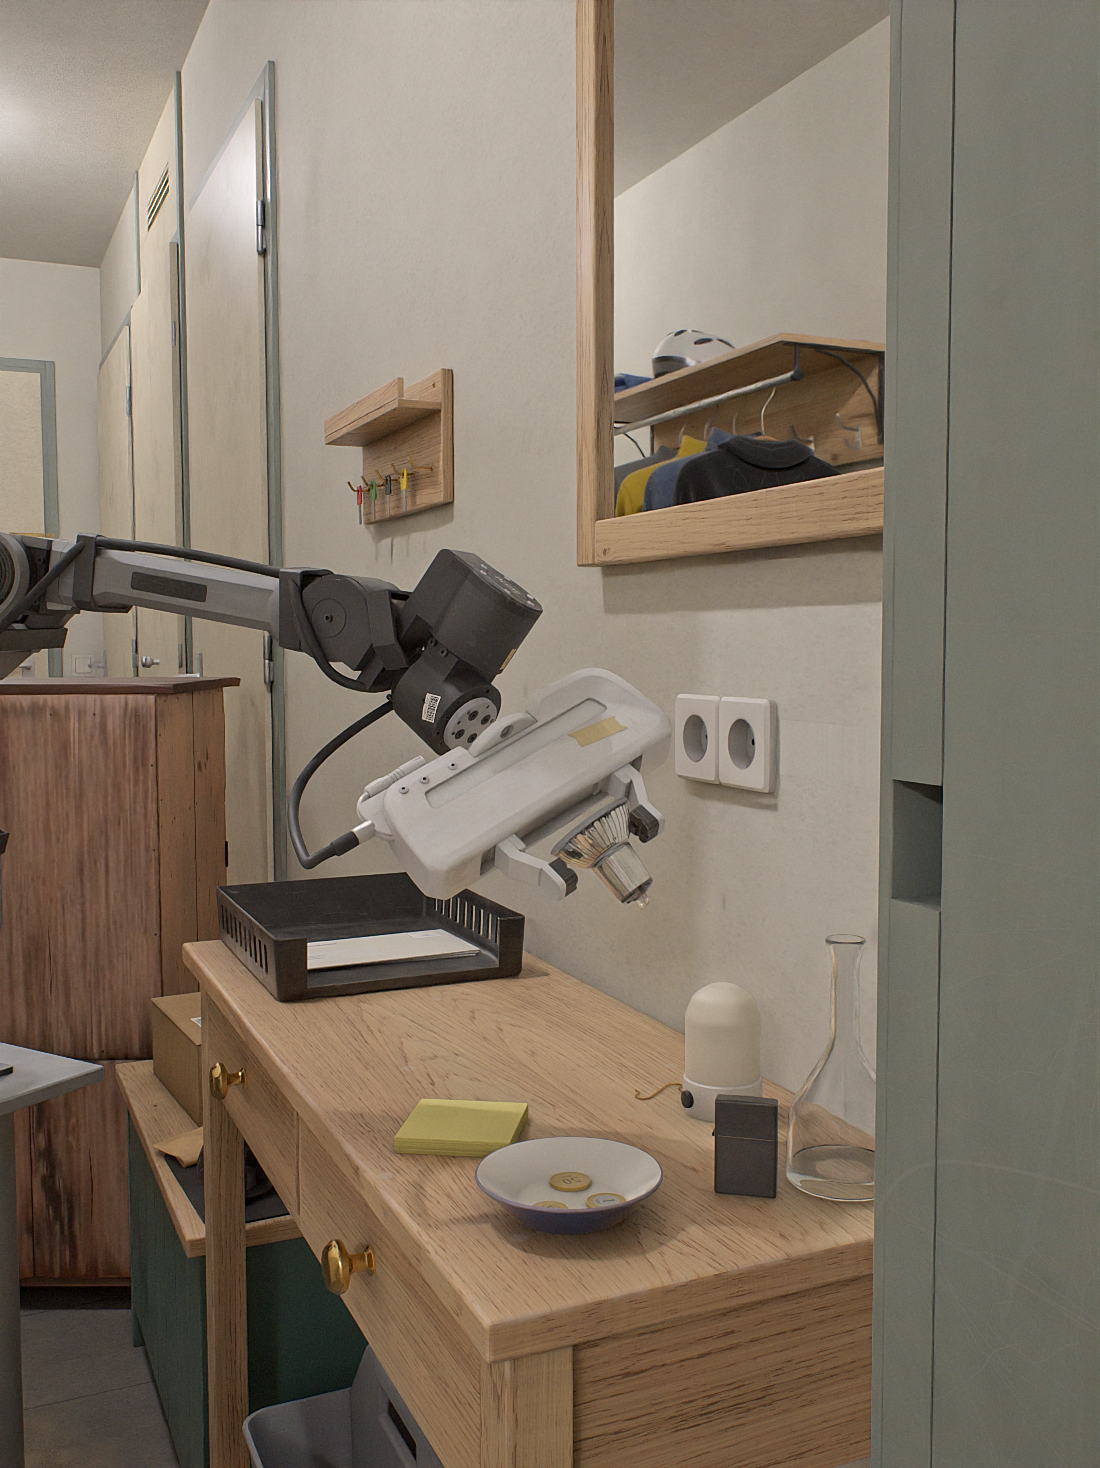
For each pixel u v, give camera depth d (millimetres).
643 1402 720
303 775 889
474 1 1532
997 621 339
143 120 3612
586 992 1270
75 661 5067
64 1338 2196
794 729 997
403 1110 950
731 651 1074
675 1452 731
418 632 909
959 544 350
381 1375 1388
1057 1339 327
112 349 4520
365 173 1934
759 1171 798
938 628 359
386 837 822
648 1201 794
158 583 944
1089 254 308
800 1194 803
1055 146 317
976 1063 350
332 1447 1496
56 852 2213
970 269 344
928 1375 372
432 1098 975
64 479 5021
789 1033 1015
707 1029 922
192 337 3117
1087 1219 317
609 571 1265
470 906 1464
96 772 2205
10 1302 1068
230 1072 1336
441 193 1650
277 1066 1061
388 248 1847
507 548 1491
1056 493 320
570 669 1351
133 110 3544
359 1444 1474
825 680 960
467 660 873
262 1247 1565
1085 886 315
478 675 890
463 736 890
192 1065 1881
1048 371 321
